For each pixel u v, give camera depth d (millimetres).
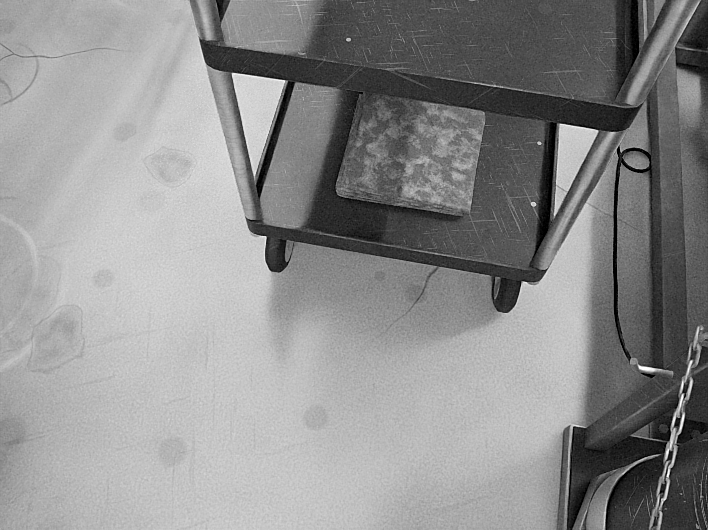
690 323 1090
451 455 994
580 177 750
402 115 1055
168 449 996
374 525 949
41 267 1133
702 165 1233
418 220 1001
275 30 700
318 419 1018
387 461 990
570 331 1083
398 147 1027
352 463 988
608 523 811
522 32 700
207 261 1139
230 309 1099
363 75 661
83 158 1235
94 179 1214
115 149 1244
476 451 996
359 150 1024
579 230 1168
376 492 970
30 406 1024
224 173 1220
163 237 1160
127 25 1390
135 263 1137
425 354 1065
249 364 1057
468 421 1017
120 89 1310
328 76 672
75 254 1144
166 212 1183
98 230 1166
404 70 646
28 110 1287
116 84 1316
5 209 1185
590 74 675
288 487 972
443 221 1001
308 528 947
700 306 1103
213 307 1101
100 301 1105
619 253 1148
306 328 1085
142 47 1361
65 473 978
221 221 1174
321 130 1076
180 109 1287
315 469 984
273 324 1088
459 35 698
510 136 1073
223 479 977
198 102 1295
